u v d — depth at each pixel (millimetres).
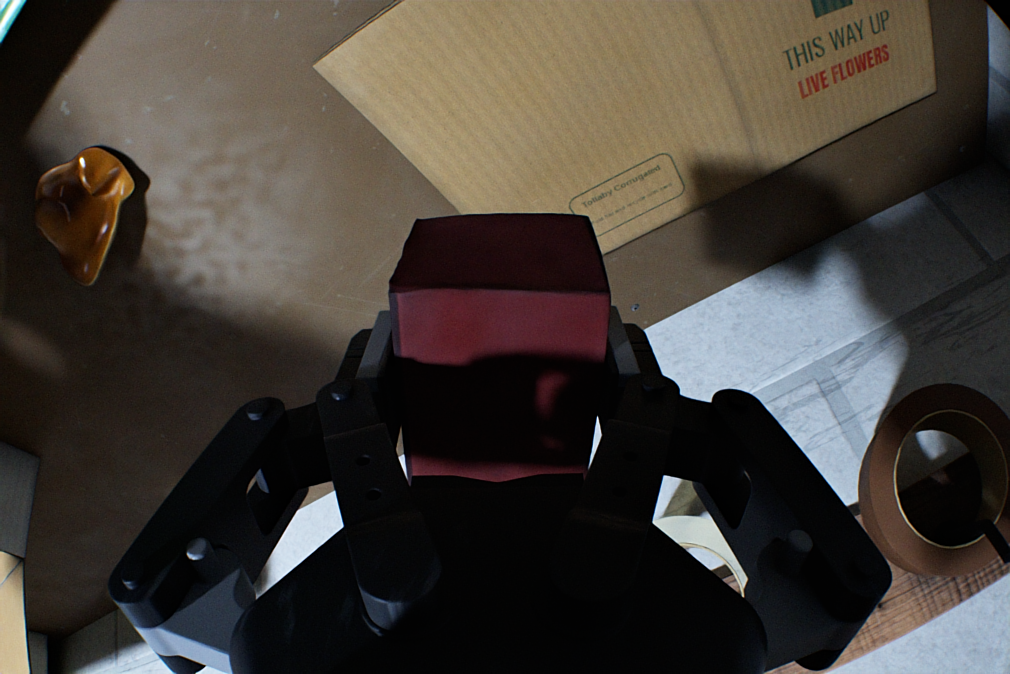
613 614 78
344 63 235
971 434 263
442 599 82
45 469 462
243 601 99
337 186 313
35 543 574
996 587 267
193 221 304
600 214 349
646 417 116
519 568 90
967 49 242
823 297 409
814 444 379
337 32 230
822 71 261
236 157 277
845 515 92
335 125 278
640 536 82
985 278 330
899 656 294
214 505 101
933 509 297
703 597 83
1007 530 224
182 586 92
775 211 386
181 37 206
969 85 271
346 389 125
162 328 368
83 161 237
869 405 363
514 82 261
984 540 231
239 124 261
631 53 250
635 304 454
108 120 229
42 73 188
